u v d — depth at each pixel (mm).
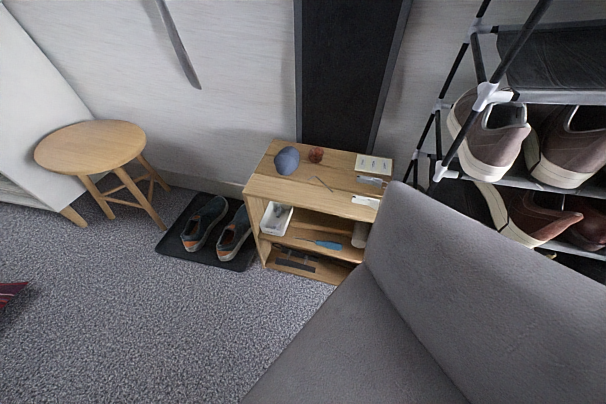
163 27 867
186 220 1332
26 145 1052
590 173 499
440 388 509
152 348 986
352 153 900
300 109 899
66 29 979
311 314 1042
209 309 1060
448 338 457
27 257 1228
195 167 1338
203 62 908
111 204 1407
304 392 501
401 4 655
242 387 907
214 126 1101
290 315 1040
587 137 482
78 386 936
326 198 768
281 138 1048
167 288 1118
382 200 524
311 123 935
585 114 595
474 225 435
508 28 599
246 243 1243
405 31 697
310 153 847
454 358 459
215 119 1072
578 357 362
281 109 951
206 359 957
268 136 1059
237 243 1185
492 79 428
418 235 466
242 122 1044
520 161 600
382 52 729
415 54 726
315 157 842
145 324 1035
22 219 1354
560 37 571
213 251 1213
